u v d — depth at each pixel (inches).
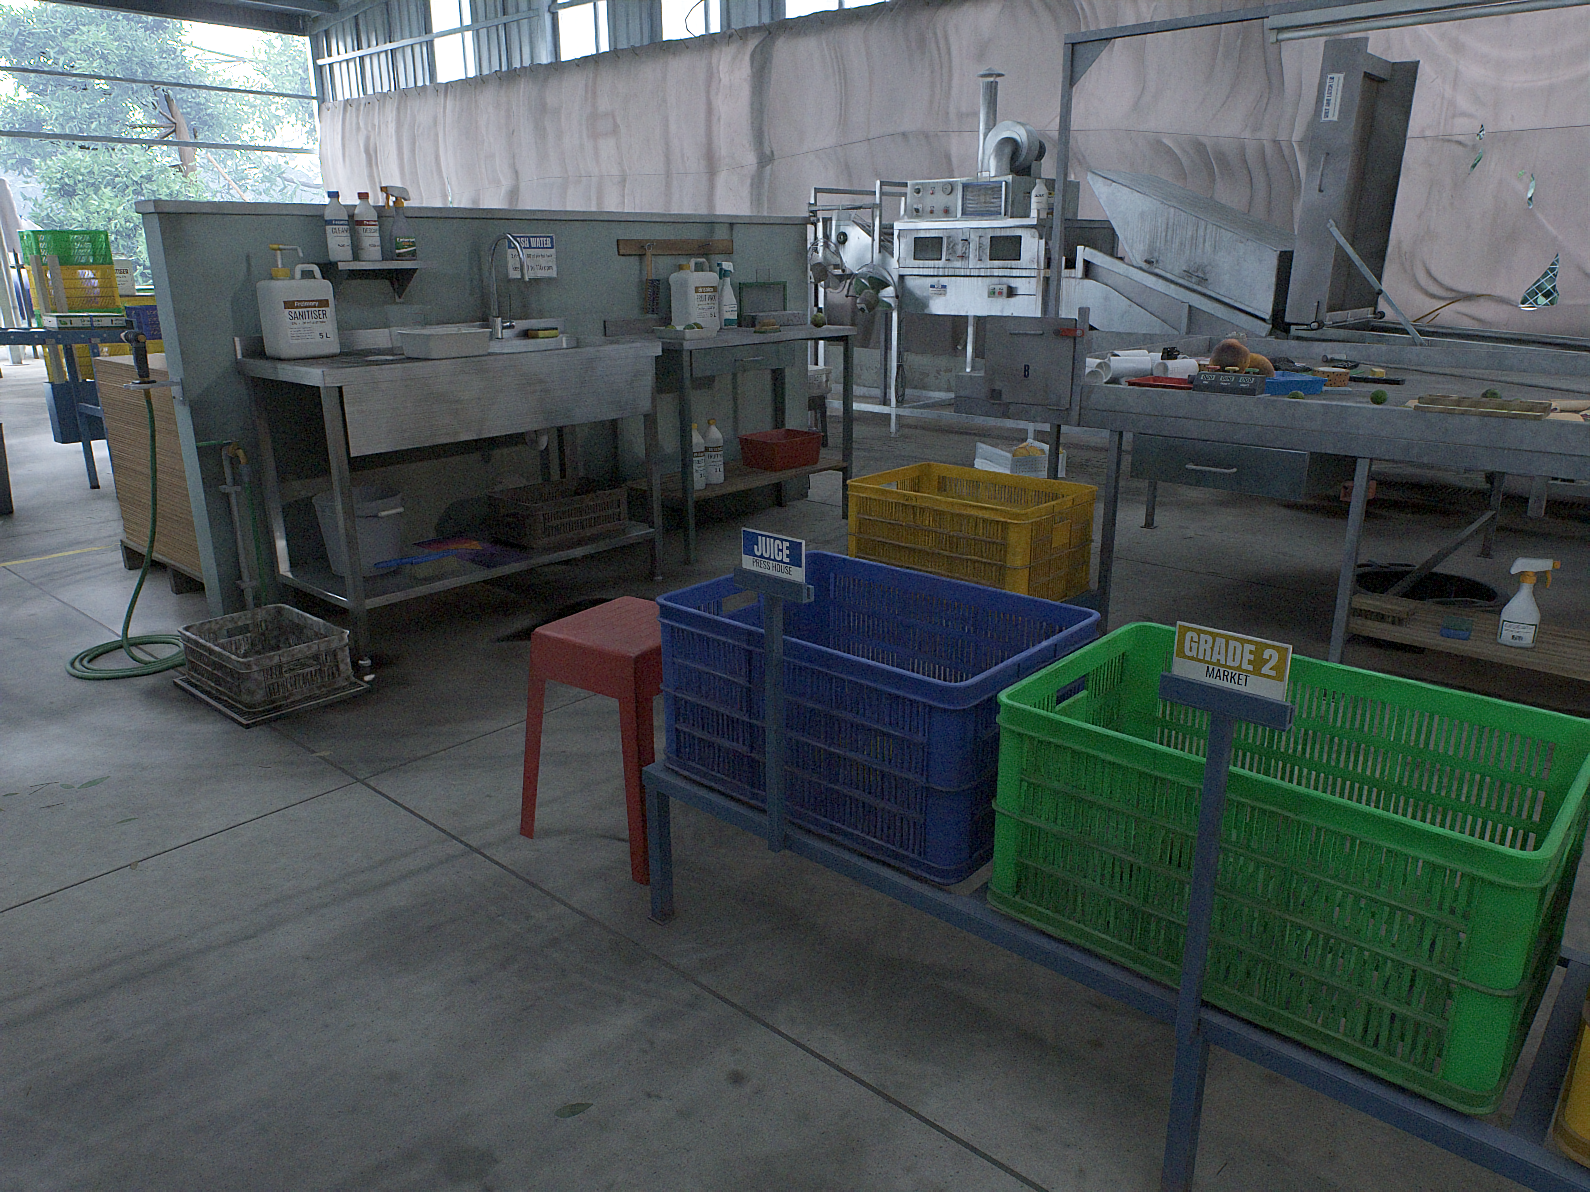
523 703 117.10
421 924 78.75
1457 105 236.79
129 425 154.61
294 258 133.09
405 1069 64.80
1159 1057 65.40
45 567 168.92
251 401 130.96
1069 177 292.75
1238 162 266.68
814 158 350.14
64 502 212.96
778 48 353.22
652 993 71.30
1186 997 50.42
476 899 81.75
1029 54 293.45
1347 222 227.03
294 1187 56.67
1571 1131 42.35
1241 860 62.78
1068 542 121.20
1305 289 208.32
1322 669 60.28
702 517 192.86
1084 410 127.53
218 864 86.63
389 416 123.24
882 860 64.23
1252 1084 63.25
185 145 507.14
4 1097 62.84
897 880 62.15
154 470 128.10
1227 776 47.37
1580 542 177.90
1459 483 222.50
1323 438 111.03
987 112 273.42
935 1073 64.24
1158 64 272.75
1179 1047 52.34
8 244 487.60
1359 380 150.04
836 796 64.94
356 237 134.96
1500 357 162.78
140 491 157.08
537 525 145.71
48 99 751.40
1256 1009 49.93
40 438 286.89
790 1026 68.20
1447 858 43.00
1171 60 269.57
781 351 174.21
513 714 114.34
